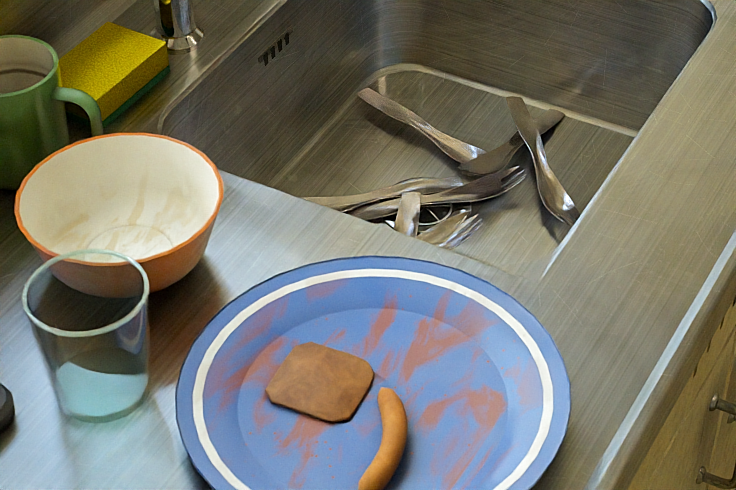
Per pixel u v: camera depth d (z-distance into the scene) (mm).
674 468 1337
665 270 1183
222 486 1011
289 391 1083
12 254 1206
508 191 1509
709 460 1494
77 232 1205
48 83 1212
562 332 1136
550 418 1051
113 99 1315
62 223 1203
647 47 1513
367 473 1019
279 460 1044
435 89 1630
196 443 1039
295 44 1496
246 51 1423
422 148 1559
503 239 1459
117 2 1444
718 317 1169
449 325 1132
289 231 1221
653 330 1137
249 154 1474
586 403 1086
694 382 1291
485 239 1460
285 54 1484
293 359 1105
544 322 1144
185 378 1080
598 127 1580
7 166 1239
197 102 1374
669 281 1174
